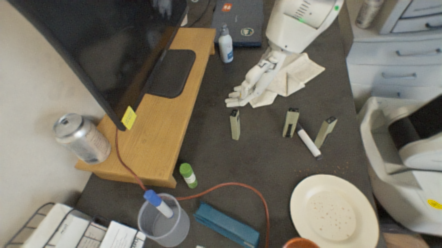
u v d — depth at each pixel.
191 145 0.659
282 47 0.436
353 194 0.529
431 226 0.882
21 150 0.477
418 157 0.869
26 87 0.474
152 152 0.551
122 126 0.512
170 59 0.728
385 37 1.025
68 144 0.461
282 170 0.592
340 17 1.291
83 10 0.379
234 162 0.616
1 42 0.442
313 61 0.814
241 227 0.467
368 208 0.509
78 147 0.475
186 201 0.568
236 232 0.464
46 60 0.507
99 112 0.675
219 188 0.579
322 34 0.896
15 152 0.469
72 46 0.365
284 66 0.791
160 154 0.546
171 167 0.524
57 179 0.557
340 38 0.873
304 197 0.536
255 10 0.998
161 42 0.639
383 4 1.030
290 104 0.713
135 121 0.611
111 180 0.619
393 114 0.966
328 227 0.504
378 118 1.103
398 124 0.938
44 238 0.461
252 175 0.591
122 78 0.492
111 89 0.463
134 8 0.506
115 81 0.472
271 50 0.469
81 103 0.607
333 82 0.749
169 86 0.658
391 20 0.982
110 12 0.437
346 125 0.653
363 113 1.138
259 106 0.720
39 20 0.319
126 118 0.521
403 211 0.917
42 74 0.501
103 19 0.422
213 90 0.778
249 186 0.570
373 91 1.269
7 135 0.455
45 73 0.506
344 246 0.474
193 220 0.541
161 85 0.663
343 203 0.530
